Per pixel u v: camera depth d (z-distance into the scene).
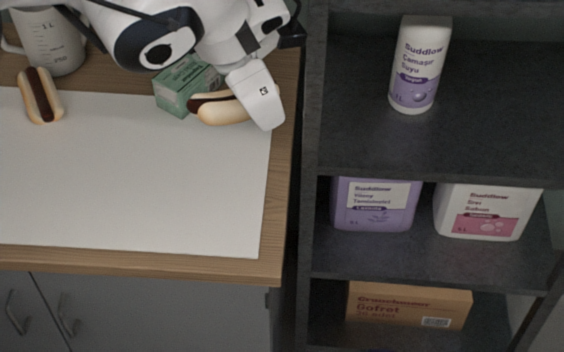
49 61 1.441
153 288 1.293
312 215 1.422
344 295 1.984
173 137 1.369
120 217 1.258
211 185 1.297
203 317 1.367
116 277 1.272
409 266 1.603
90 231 1.241
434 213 1.665
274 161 1.334
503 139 1.331
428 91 1.325
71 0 0.890
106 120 1.399
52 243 1.228
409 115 1.371
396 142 1.331
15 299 1.369
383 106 1.387
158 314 1.373
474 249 1.629
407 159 1.306
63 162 1.336
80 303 1.363
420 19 1.211
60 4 0.904
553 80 1.420
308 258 1.552
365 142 1.332
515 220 1.568
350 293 1.820
